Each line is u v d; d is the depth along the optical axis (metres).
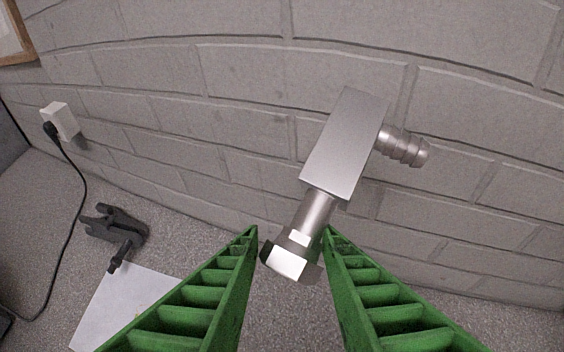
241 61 0.254
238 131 0.326
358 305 0.071
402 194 0.299
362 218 0.356
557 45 0.132
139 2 0.237
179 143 0.390
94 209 0.572
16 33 0.324
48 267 0.451
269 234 0.483
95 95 0.389
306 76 0.242
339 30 0.200
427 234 0.331
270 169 0.354
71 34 0.305
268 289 0.438
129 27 0.266
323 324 0.391
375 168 0.288
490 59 0.166
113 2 0.245
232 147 0.351
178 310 0.067
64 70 0.374
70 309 0.390
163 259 0.480
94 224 0.475
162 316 0.067
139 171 0.516
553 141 0.180
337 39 0.206
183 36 0.253
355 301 0.073
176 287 0.080
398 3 0.168
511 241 0.280
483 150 0.220
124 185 0.610
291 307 0.414
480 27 0.154
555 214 0.225
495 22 0.146
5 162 0.703
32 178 0.667
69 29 0.299
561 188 0.203
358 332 0.066
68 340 0.347
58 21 0.294
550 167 0.196
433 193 0.280
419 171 0.268
